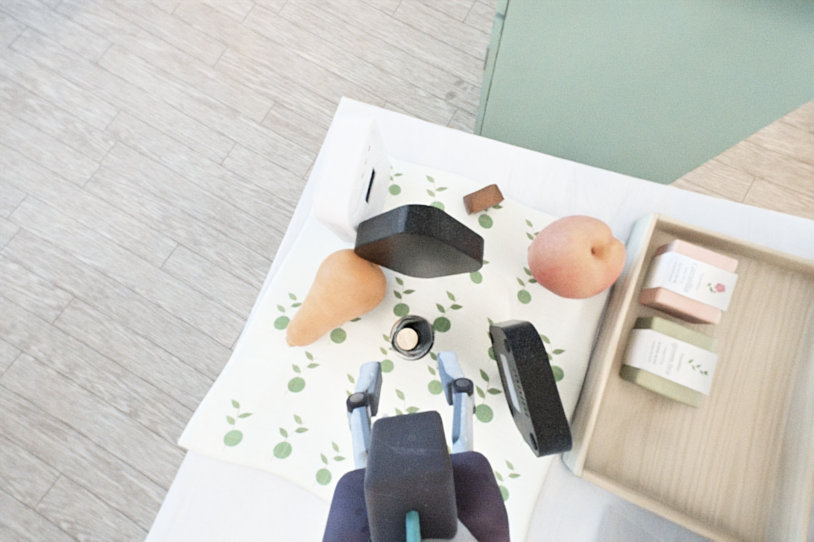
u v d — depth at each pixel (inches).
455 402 6.03
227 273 43.28
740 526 11.36
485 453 12.14
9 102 48.69
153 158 46.56
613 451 11.84
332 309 11.19
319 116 46.77
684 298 11.59
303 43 48.88
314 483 12.21
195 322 42.32
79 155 46.99
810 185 42.19
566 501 11.84
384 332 13.07
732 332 12.38
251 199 44.97
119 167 46.49
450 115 45.98
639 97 20.68
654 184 13.72
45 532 38.96
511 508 11.81
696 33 16.50
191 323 42.31
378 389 7.14
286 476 12.29
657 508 10.74
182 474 12.52
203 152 46.46
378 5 49.47
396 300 13.27
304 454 12.39
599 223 10.58
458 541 3.31
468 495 3.76
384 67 47.70
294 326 11.90
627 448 11.84
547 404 8.73
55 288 43.81
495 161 14.20
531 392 8.78
